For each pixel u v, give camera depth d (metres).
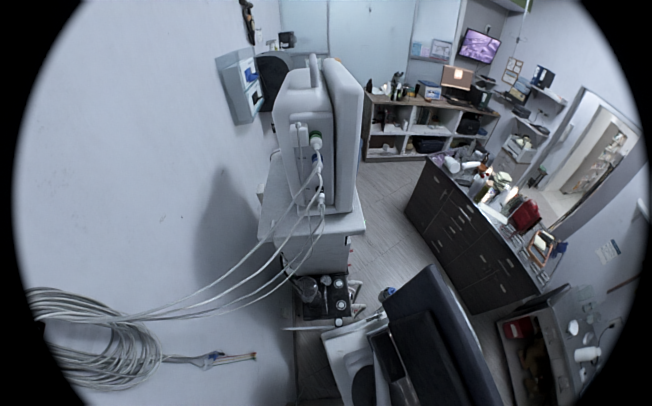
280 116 0.287
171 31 0.264
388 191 2.525
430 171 1.641
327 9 1.604
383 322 0.867
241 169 0.793
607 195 0.516
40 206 0.066
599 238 0.578
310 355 1.306
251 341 0.628
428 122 2.632
